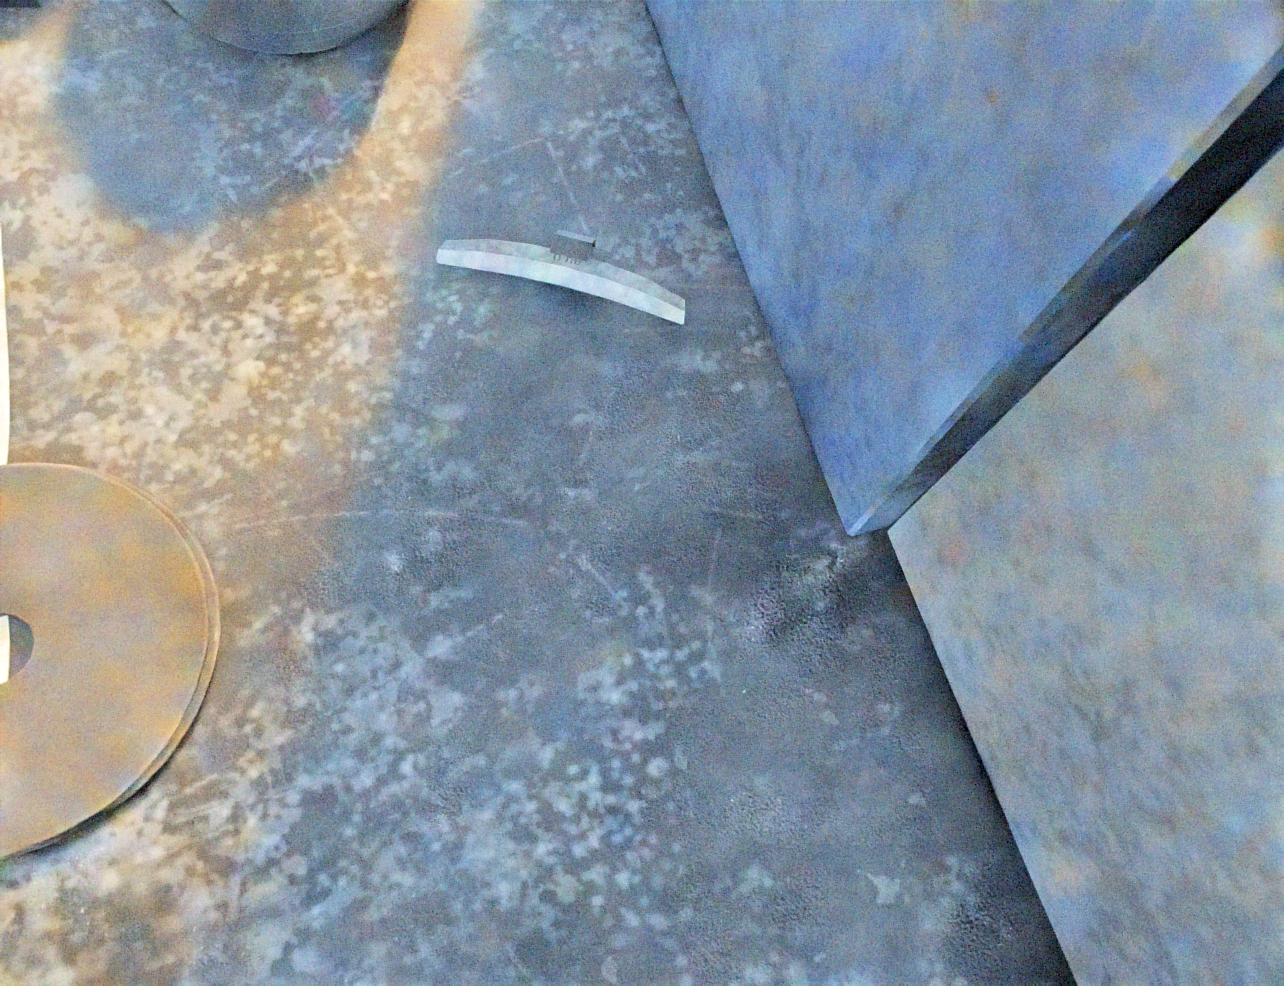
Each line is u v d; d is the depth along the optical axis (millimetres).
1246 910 179
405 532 330
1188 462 158
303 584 324
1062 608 207
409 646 318
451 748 309
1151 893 208
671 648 319
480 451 339
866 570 328
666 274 361
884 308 251
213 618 318
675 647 319
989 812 306
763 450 341
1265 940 177
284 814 303
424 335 352
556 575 326
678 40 365
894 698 315
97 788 301
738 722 312
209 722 311
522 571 326
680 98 384
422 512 332
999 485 218
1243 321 140
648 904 296
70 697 309
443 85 384
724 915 296
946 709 315
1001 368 206
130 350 349
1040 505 204
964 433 245
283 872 298
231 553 327
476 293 358
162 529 325
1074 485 190
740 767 308
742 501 335
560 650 319
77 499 328
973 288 206
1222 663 165
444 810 303
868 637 321
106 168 370
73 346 349
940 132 203
